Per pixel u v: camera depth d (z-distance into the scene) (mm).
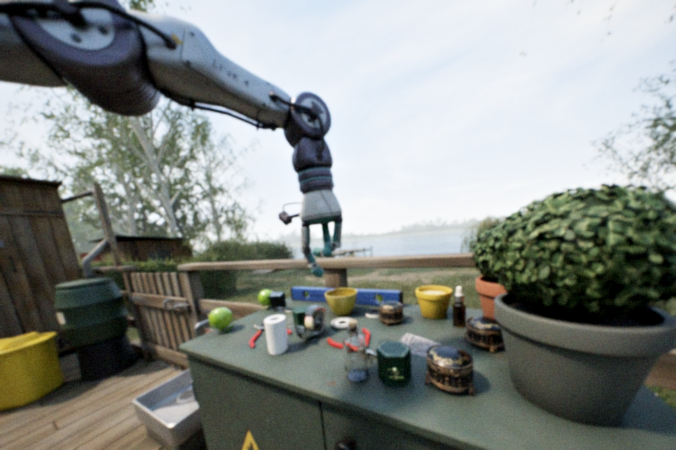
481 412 267
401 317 543
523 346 260
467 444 236
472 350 402
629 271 184
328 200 322
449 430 247
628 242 188
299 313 552
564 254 207
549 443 223
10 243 1904
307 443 382
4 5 166
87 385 1634
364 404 297
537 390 261
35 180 1970
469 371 292
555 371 238
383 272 8259
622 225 182
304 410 369
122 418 1266
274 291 6416
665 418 239
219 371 482
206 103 272
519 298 265
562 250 207
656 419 238
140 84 229
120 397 1458
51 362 1601
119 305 1794
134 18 198
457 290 492
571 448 216
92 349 1674
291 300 861
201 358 490
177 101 259
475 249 508
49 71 204
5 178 1859
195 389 558
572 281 205
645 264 178
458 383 292
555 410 252
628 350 197
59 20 181
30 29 175
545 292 226
